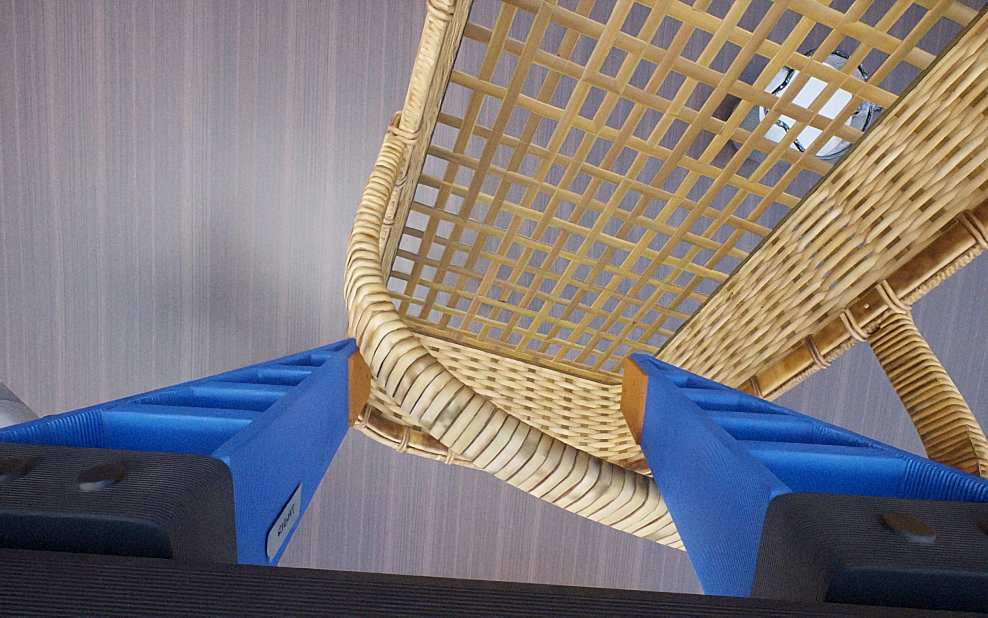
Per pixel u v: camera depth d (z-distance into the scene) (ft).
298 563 1.745
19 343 1.587
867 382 1.831
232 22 1.524
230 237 1.598
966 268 1.808
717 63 1.652
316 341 1.658
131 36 1.508
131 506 0.171
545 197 1.661
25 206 1.541
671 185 1.688
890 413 1.853
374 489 1.734
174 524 0.171
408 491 1.745
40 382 1.606
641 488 0.328
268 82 1.552
